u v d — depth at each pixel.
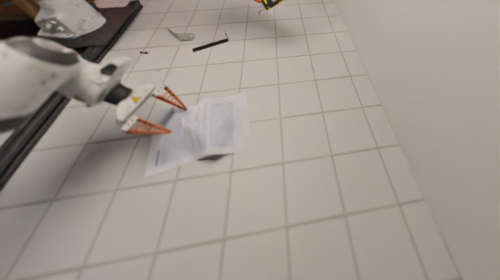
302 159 0.549
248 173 0.522
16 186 0.490
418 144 0.494
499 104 0.292
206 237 0.434
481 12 0.305
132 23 0.951
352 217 0.464
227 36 0.902
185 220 0.453
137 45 0.847
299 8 1.078
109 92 0.467
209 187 0.499
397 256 0.421
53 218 0.450
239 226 0.448
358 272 0.404
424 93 0.453
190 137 0.550
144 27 0.932
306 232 0.444
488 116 0.311
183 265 0.404
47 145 0.558
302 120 0.629
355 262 0.413
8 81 0.328
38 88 0.357
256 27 0.953
